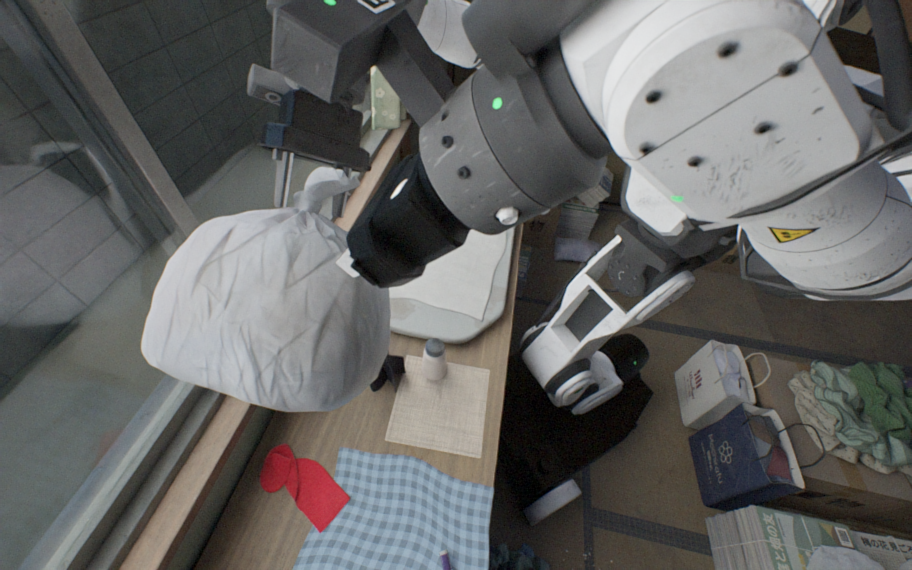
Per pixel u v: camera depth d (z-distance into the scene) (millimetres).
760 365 1361
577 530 1265
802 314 1887
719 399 1323
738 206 165
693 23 113
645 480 1371
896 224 202
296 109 390
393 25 184
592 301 906
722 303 1922
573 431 1311
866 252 210
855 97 126
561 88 165
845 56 498
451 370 832
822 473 1121
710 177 154
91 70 362
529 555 1195
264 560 605
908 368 1699
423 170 225
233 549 614
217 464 553
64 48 338
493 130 177
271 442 724
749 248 294
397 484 680
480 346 875
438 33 475
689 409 1476
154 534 493
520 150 175
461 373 827
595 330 853
